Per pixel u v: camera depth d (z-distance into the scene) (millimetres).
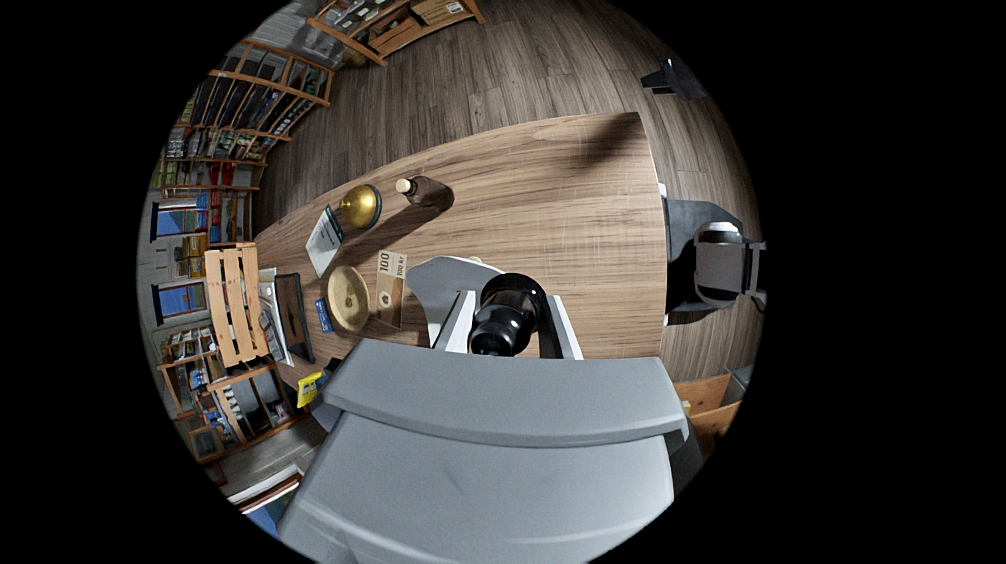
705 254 320
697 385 628
